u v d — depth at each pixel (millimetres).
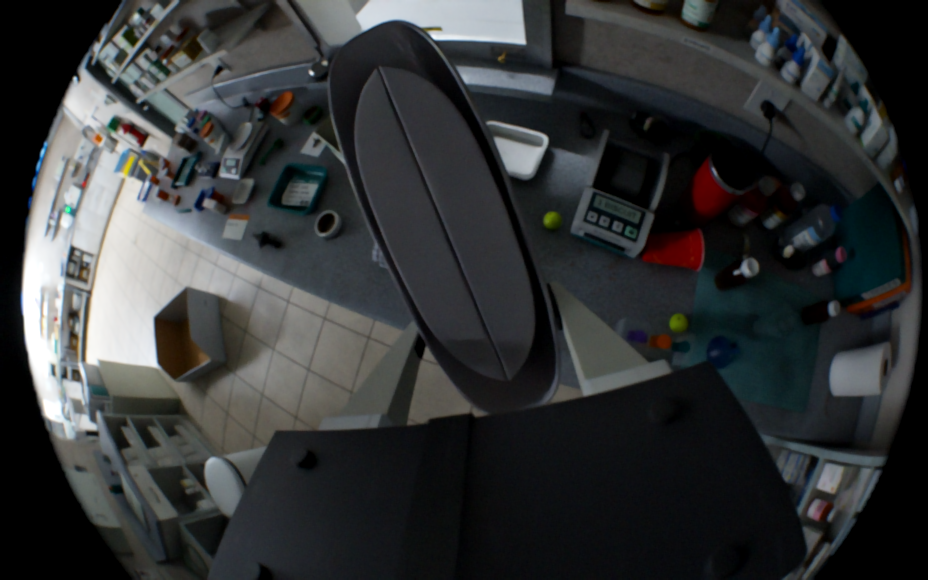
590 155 636
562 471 54
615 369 91
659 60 474
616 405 63
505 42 560
